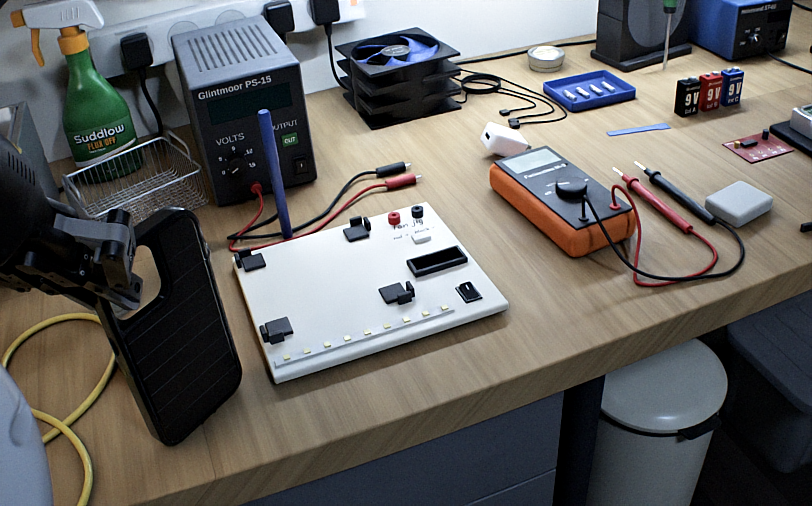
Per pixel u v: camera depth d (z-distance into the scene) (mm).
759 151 800
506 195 741
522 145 803
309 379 576
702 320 617
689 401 1137
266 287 654
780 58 1017
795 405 1288
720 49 1015
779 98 910
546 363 569
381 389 562
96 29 856
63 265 372
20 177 319
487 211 744
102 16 856
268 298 641
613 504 1278
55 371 602
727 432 1533
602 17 992
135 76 914
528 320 610
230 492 516
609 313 608
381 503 610
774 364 1348
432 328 596
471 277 642
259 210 761
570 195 686
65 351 622
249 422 544
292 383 574
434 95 911
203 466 513
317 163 851
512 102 941
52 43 849
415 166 827
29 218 324
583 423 689
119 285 395
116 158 851
